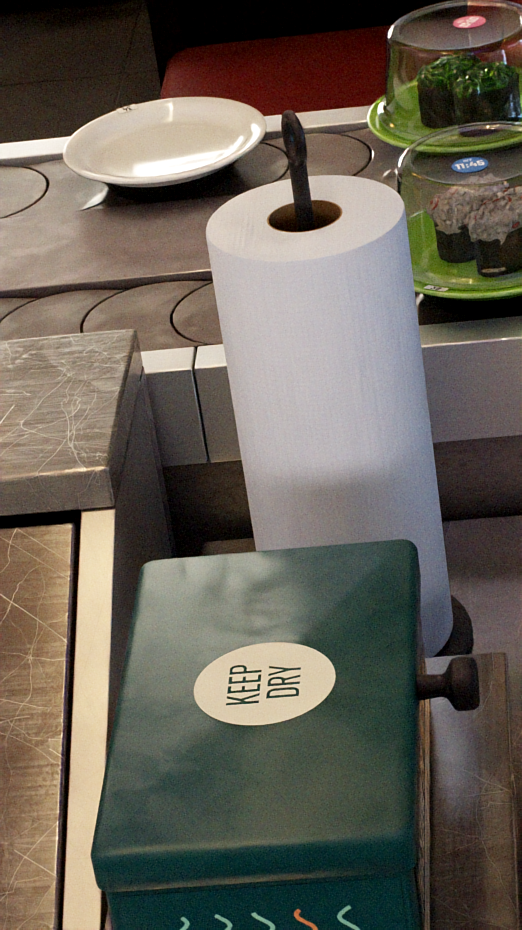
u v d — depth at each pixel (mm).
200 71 3738
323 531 1483
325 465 1461
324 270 1401
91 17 5341
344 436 1452
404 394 1461
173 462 1691
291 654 1243
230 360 1466
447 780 1310
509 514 1711
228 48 3802
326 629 1259
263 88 3647
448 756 1327
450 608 1562
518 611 1593
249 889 1138
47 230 1867
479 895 1230
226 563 1322
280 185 1484
